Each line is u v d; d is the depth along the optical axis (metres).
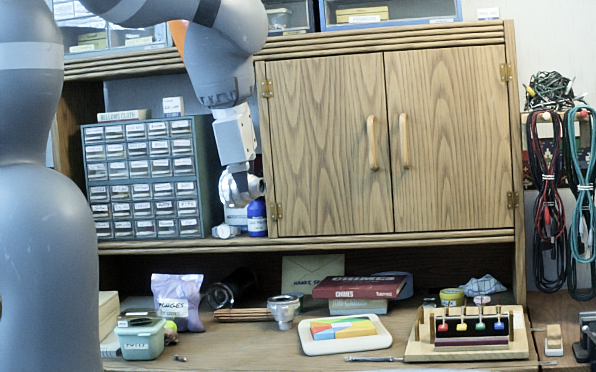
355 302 1.745
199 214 1.813
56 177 0.971
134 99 2.078
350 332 1.521
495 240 1.635
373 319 1.664
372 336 1.516
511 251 1.836
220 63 1.234
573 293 1.579
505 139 1.608
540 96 1.593
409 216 1.667
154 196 1.812
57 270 0.922
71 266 0.935
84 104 1.946
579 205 1.512
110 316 1.683
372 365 1.408
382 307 1.737
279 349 1.541
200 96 1.270
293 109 1.690
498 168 1.618
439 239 1.662
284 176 1.711
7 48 0.924
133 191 1.828
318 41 1.661
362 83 1.654
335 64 1.661
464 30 1.598
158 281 1.731
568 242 1.570
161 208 1.849
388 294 1.692
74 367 0.967
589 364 1.347
